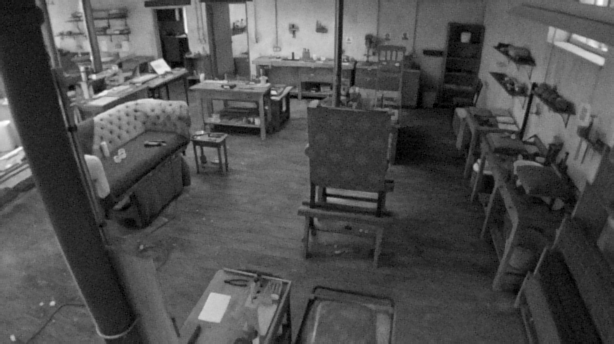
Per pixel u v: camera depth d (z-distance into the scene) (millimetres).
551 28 3706
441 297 3089
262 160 5530
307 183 4905
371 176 3255
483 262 3467
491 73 5307
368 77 7609
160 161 4102
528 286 2619
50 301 2977
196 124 6933
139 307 1101
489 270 3362
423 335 2741
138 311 1115
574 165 2975
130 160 3811
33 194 4622
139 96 6276
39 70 696
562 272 2295
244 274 2198
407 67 7468
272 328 1832
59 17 9385
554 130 3464
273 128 6704
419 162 5446
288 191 4724
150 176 3988
